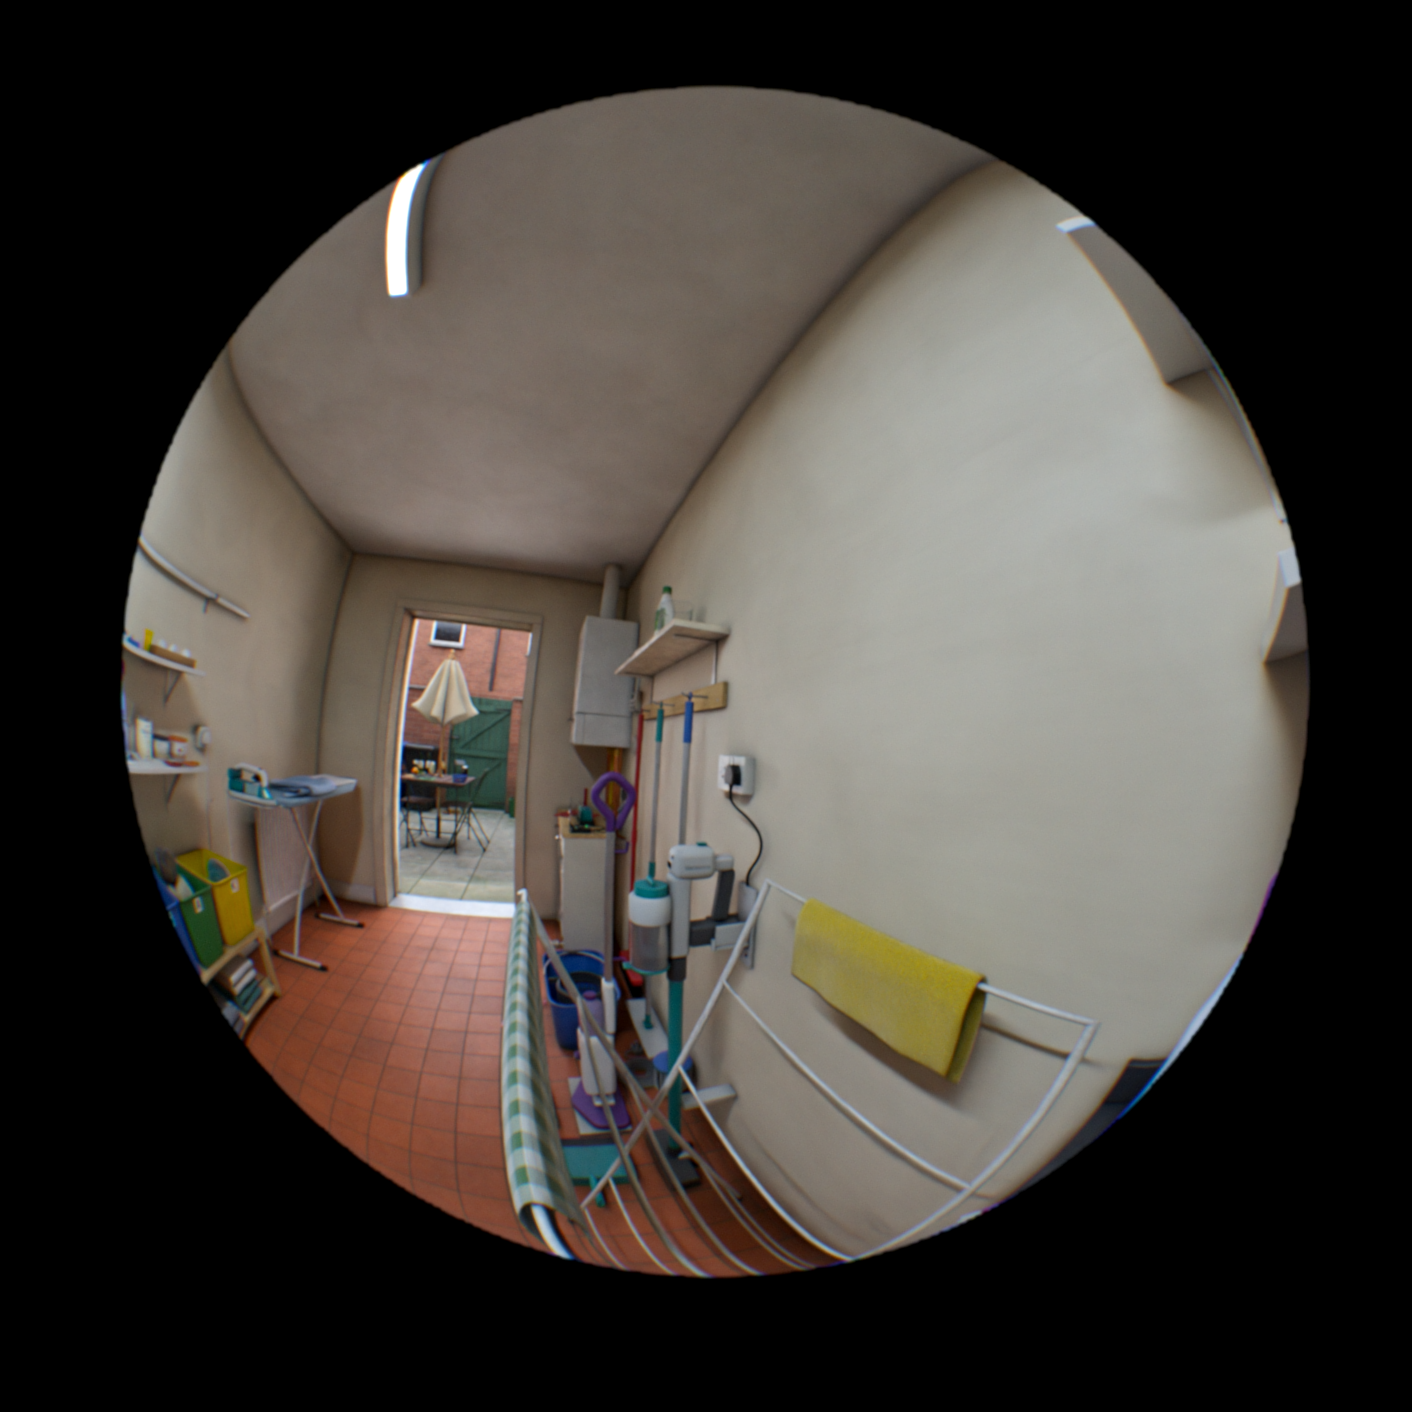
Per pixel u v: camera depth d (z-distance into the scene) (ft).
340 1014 2.850
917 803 1.683
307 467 3.985
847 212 1.645
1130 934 0.705
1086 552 1.045
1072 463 1.054
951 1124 0.943
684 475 5.352
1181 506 0.673
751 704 3.280
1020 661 1.299
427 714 12.063
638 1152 2.316
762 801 2.945
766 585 3.253
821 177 1.356
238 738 3.621
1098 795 0.953
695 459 4.994
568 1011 3.952
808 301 2.590
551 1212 0.482
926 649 1.742
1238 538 0.471
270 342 1.486
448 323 2.522
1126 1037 0.517
